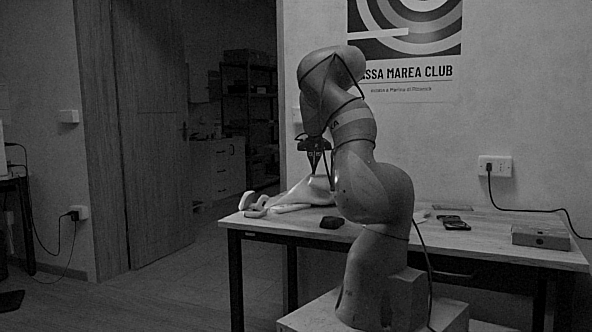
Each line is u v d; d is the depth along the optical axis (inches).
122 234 120.65
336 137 48.07
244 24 245.14
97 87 110.94
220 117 226.95
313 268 87.04
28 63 114.87
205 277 117.45
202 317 95.21
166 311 98.32
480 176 71.52
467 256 49.70
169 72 132.15
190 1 200.66
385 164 46.13
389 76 75.55
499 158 68.38
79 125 109.93
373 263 45.08
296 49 82.25
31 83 115.45
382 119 77.11
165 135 131.88
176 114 136.13
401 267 45.71
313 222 62.26
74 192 114.12
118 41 114.15
